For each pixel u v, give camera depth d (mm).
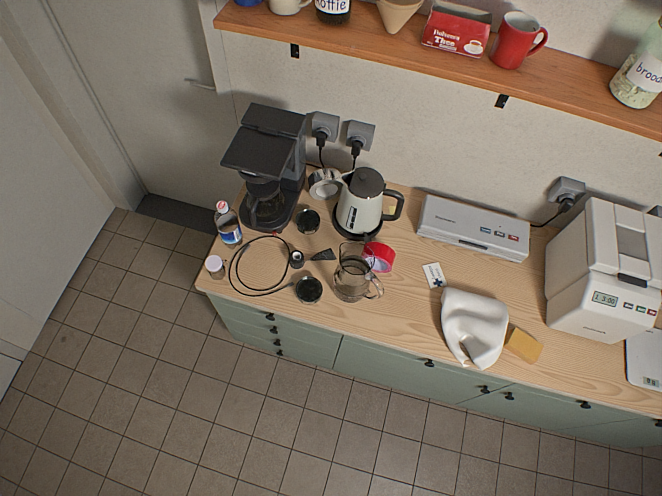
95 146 1909
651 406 1137
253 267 1300
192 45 1389
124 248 2293
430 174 1400
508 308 1276
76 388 1902
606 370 1189
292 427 1886
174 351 2027
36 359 1953
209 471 1770
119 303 2132
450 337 1182
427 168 1379
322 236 1369
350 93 1194
